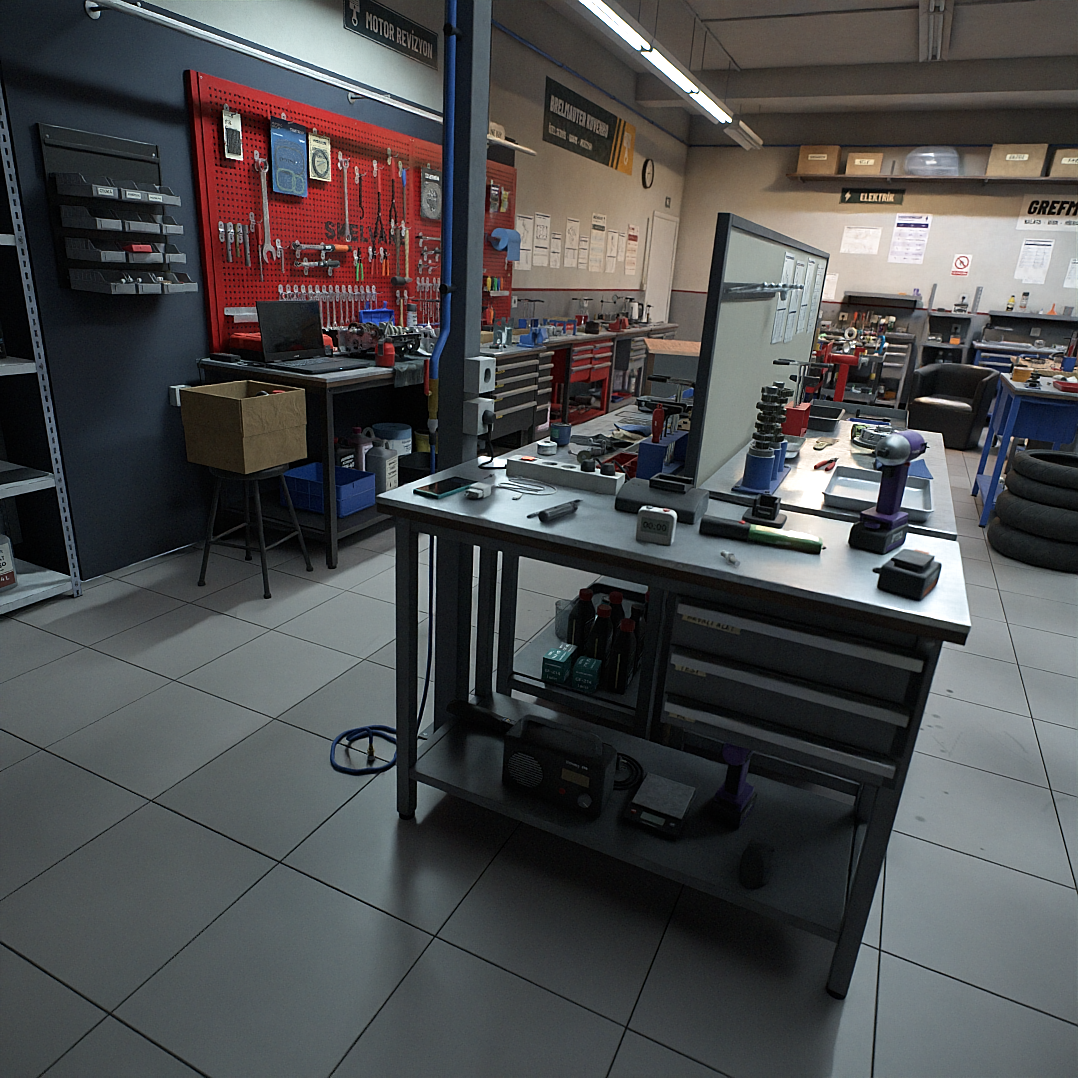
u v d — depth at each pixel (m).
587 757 1.786
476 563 3.740
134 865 1.801
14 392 3.091
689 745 2.404
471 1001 1.525
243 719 2.385
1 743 2.198
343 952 1.613
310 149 3.845
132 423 3.321
